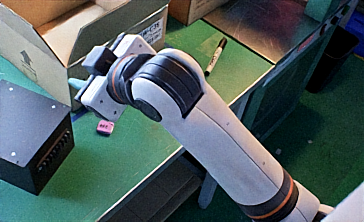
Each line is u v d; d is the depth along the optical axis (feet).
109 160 2.686
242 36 3.666
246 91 3.253
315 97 7.027
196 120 1.497
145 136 2.843
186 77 1.427
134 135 2.837
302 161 6.132
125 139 2.807
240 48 3.558
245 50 3.549
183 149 2.877
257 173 1.591
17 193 2.463
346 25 7.715
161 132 2.881
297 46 3.720
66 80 2.660
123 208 4.450
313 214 1.765
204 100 1.525
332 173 6.059
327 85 7.254
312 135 6.478
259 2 4.033
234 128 1.543
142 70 1.464
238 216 5.434
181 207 5.419
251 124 4.590
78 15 3.558
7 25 2.770
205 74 3.302
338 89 7.222
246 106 4.072
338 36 6.937
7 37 2.881
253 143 1.602
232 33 3.676
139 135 2.842
